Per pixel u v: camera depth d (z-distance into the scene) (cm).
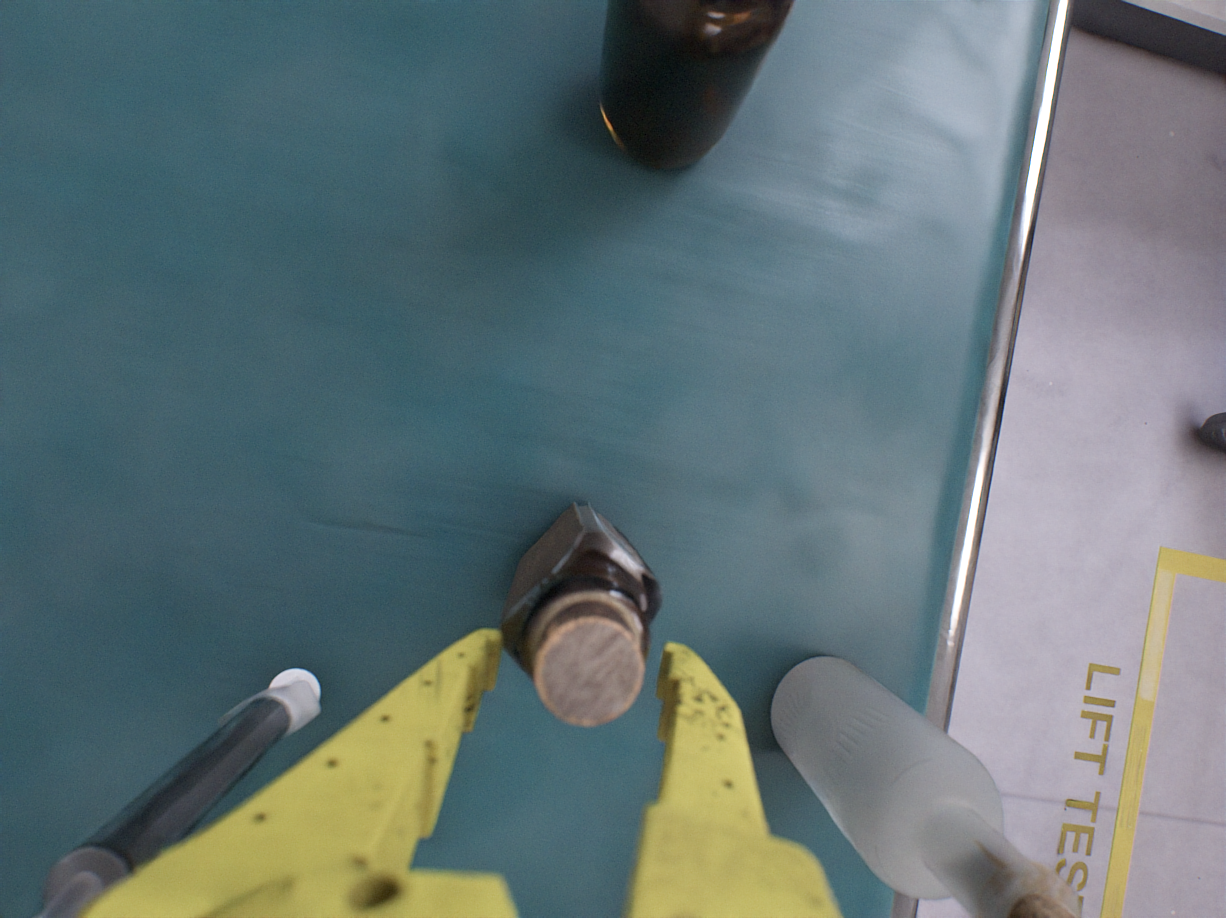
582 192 18.2
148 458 16.5
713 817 6.8
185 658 16.5
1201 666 91.7
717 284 18.7
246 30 17.0
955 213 19.9
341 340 17.2
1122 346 90.7
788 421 19.0
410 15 17.6
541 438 17.9
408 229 17.5
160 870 5.0
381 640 17.2
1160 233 91.8
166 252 16.6
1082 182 90.1
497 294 17.8
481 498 17.7
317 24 17.2
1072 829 88.3
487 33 17.9
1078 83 90.3
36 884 16.0
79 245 16.3
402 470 17.4
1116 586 89.9
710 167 18.8
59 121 16.3
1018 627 87.7
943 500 19.8
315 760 6.9
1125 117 91.3
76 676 16.2
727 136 18.8
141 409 16.5
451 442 17.6
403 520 17.4
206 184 16.8
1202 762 91.5
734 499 18.7
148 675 16.4
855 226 19.4
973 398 20.2
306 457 17.0
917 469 19.6
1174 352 91.9
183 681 16.5
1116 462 90.2
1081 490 89.4
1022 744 87.5
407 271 17.5
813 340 19.1
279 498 16.9
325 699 17.0
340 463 17.2
